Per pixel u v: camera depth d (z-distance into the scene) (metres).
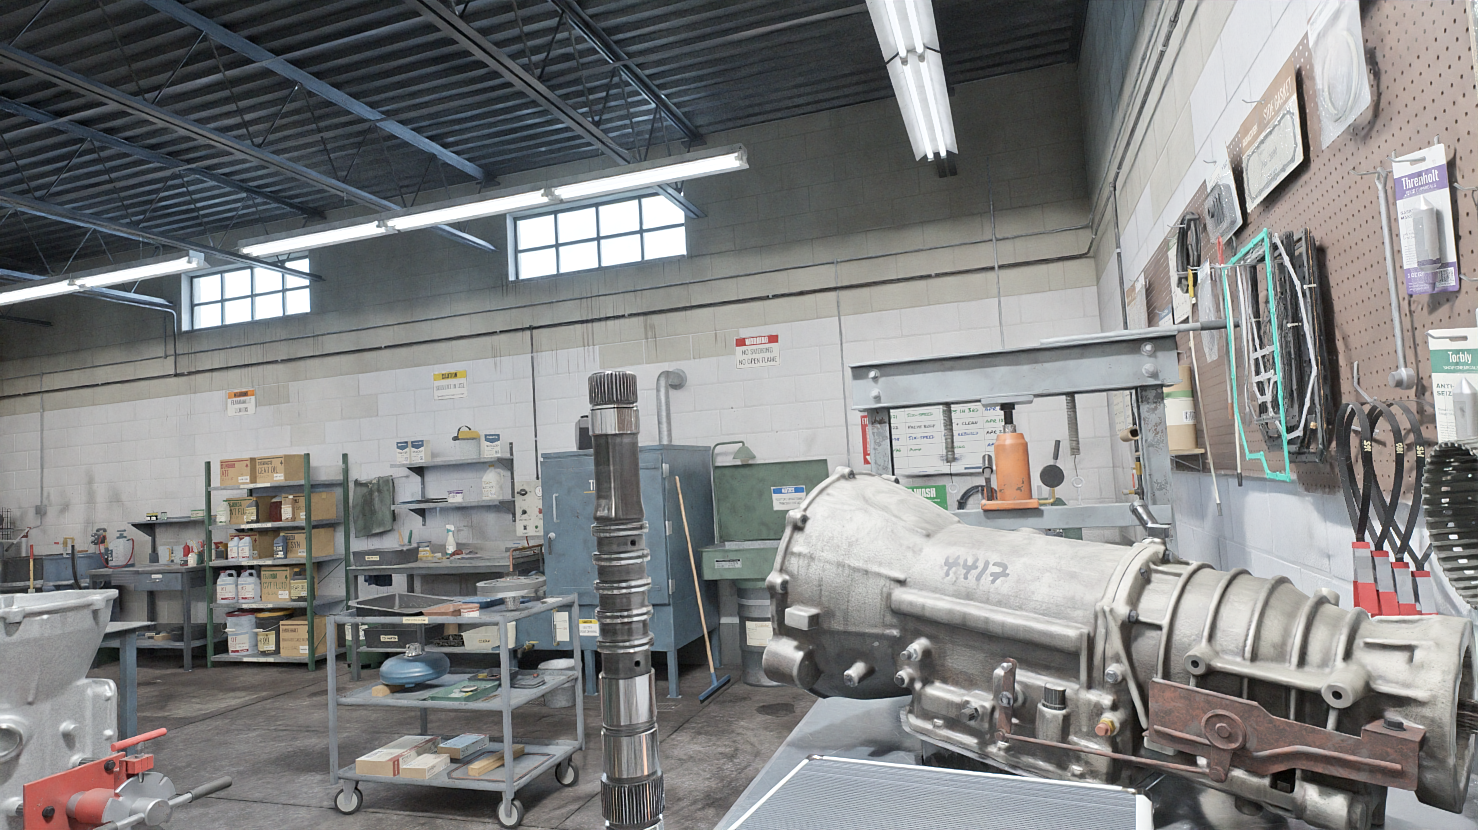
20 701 2.015
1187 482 3.121
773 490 5.926
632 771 0.630
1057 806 0.976
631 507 0.651
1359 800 1.011
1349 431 1.333
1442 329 1.103
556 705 5.217
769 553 5.408
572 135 6.350
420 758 3.702
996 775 1.081
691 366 6.360
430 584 7.041
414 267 7.247
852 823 0.963
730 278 6.290
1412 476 1.292
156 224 7.758
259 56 4.842
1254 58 1.970
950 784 1.063
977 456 5.637
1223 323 2.119
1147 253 3.568
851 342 5.971
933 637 1.368
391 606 3.980
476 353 6.999
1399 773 0.896
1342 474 1.321
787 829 0.958
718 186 6.357
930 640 1.373
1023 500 2.274
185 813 3.794
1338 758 0.934
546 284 6.809
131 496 8.233
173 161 6.285
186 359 8.078
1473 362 1.064
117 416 8.349
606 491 0.650
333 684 3.655
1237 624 1.080
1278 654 1.045
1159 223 3.247
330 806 3.773
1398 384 1.241
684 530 5.622
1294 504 1.945
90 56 4.791
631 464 0.656
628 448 0.655
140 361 8.280
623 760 0.631
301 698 5.881
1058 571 1.268
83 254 8.510
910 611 1.385
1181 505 3.272
